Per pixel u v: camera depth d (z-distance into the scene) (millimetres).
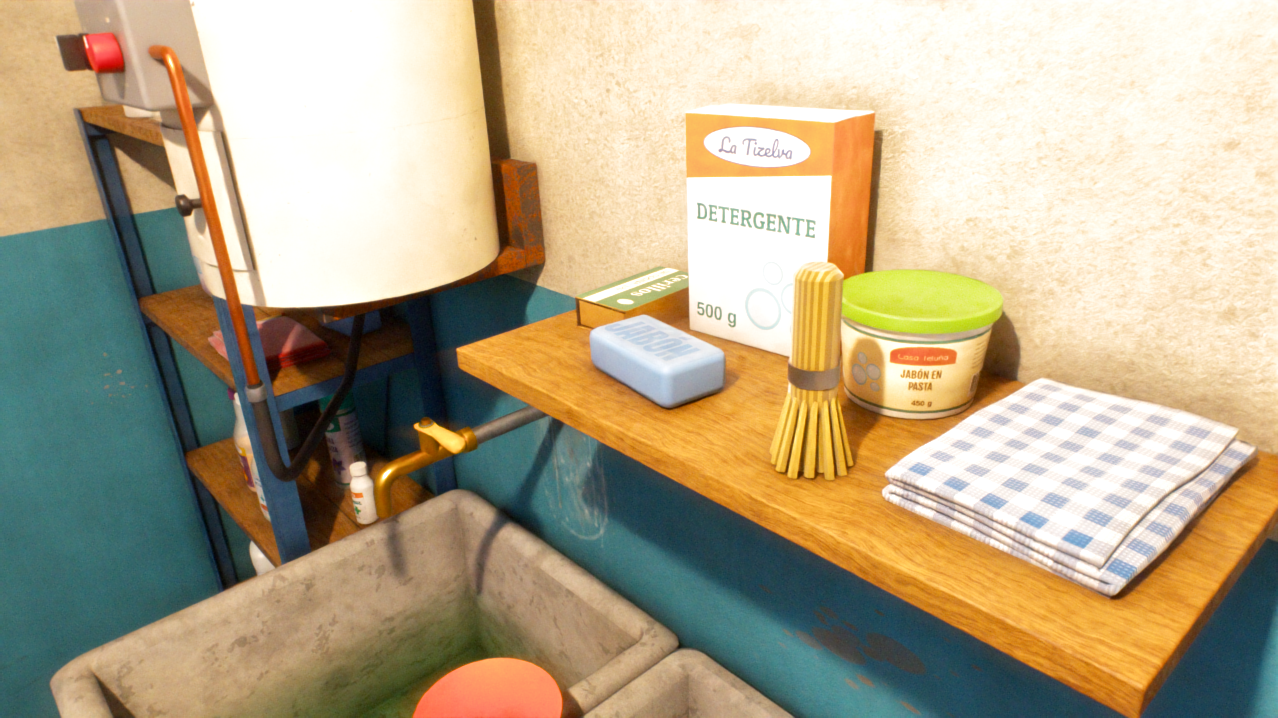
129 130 1239
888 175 666
